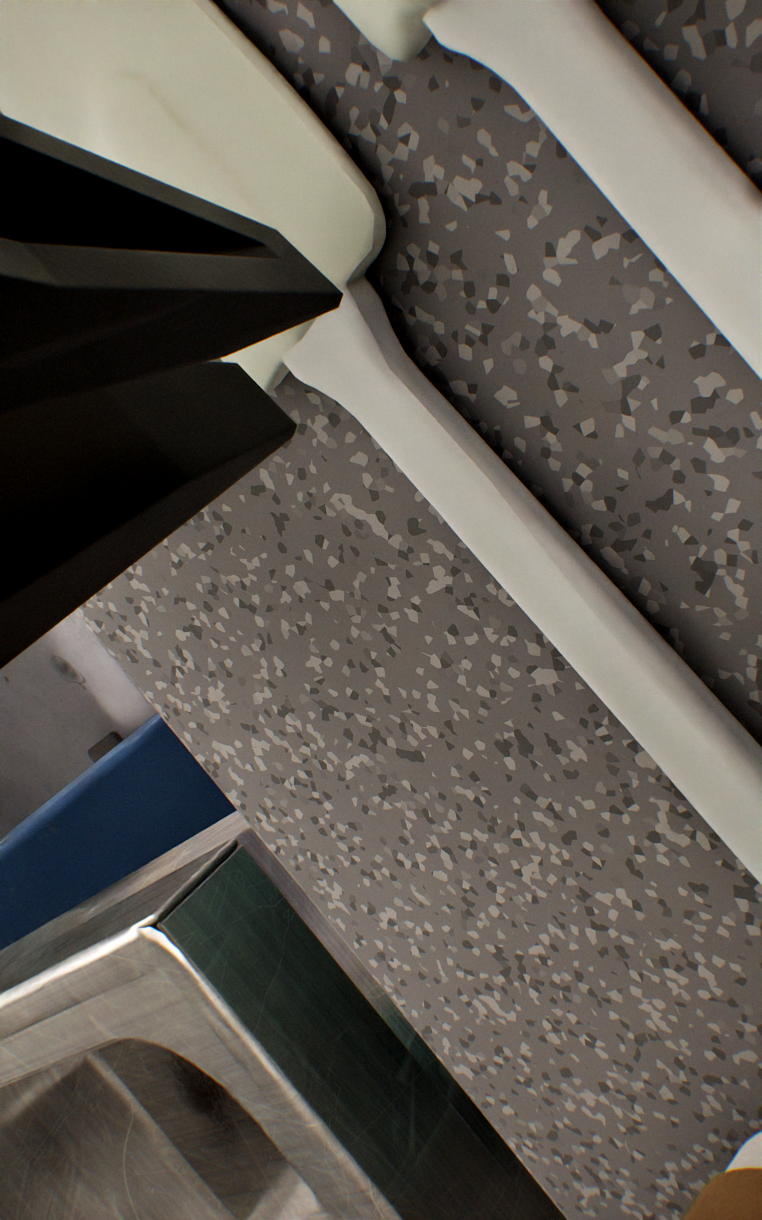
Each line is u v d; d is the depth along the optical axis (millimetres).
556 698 244
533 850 268
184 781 1311
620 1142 301
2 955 764
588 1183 315
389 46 188
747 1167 257
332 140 205
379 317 217
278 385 244
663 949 262
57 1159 829
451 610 248
